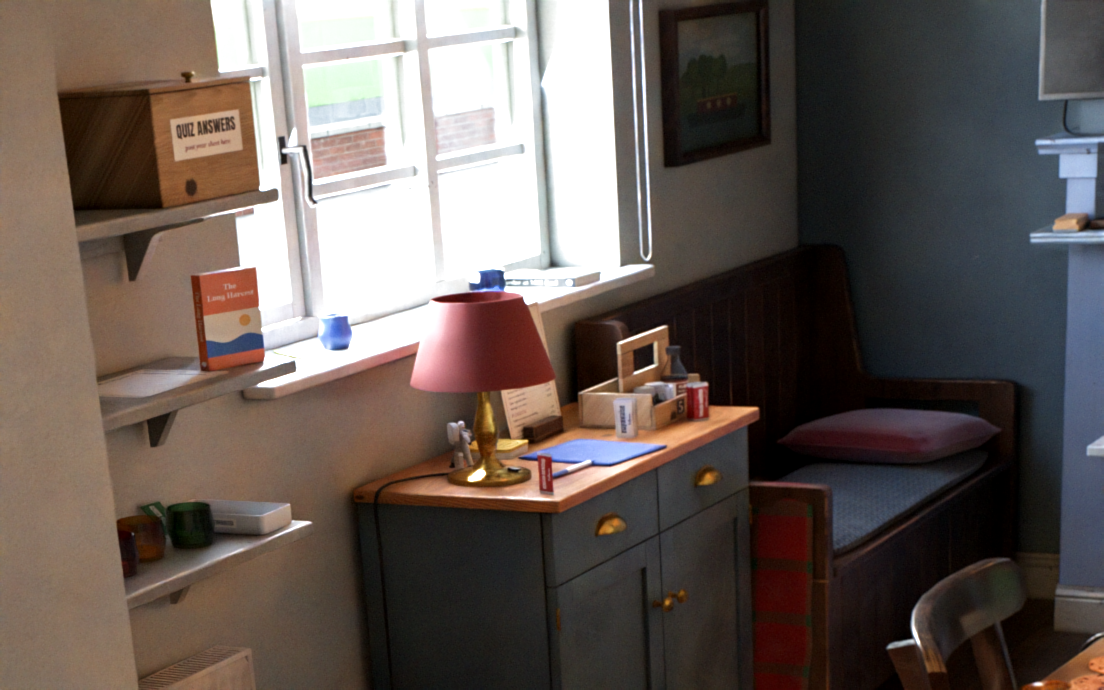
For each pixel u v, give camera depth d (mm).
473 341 4008
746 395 5540
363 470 4266
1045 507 5749
